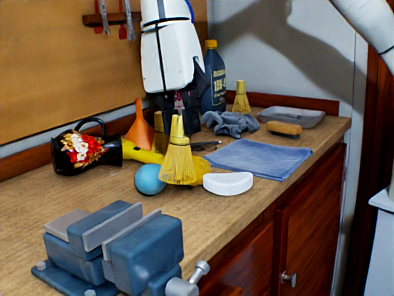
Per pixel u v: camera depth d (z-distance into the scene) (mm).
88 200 745
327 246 1231
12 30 809
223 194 739
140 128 1018
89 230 439
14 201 747
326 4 1209
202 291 603
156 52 612
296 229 949
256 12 1355
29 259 557
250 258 731
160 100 648
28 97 872
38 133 926
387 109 1266
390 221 879
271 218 840
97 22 976
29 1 829
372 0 735
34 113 892
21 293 481
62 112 959
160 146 1028
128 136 1026
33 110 889
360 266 1384
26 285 498
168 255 451
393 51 806
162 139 942
